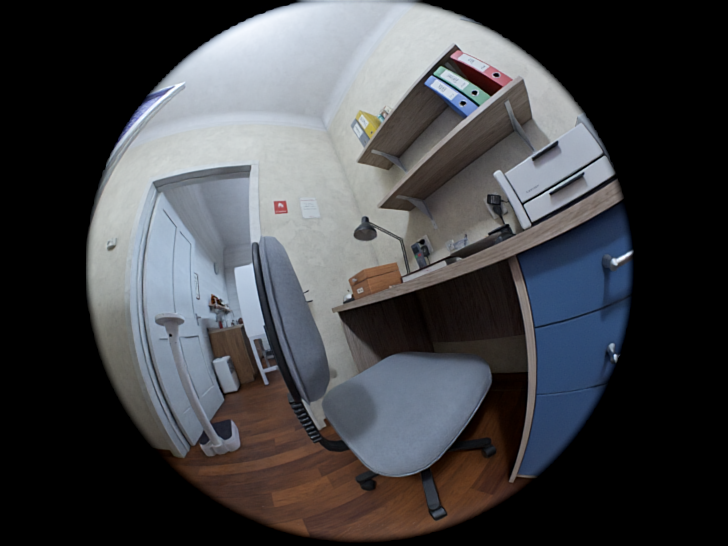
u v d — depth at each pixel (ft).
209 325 6.092
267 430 2.305
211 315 6.748
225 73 1.705
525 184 0.735
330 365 3.044
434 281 1.009
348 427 0.903
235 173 3.450
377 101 3.138
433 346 3.330
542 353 0.473
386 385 1.347
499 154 1.566
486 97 0.854
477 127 1.251
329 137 5.577
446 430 0.623
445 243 2.761
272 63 2.231
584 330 0.270
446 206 2.618
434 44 1.157
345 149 4.838
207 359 3.921
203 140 2.835
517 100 0.684
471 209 2.244
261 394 4.371
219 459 0.997
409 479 0.885
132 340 0.984
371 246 4.592
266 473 1.034
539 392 0.428
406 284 1.222
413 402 0.962
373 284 1.999
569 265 0.366
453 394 0.872
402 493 0.687
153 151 1.703
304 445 1.870
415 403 0.942
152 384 1.048
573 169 0.357
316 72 3.195
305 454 1.621
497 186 1.775
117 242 1.049
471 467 0.707
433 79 1.205
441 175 2.245
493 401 1.602
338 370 3.079
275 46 1.604
